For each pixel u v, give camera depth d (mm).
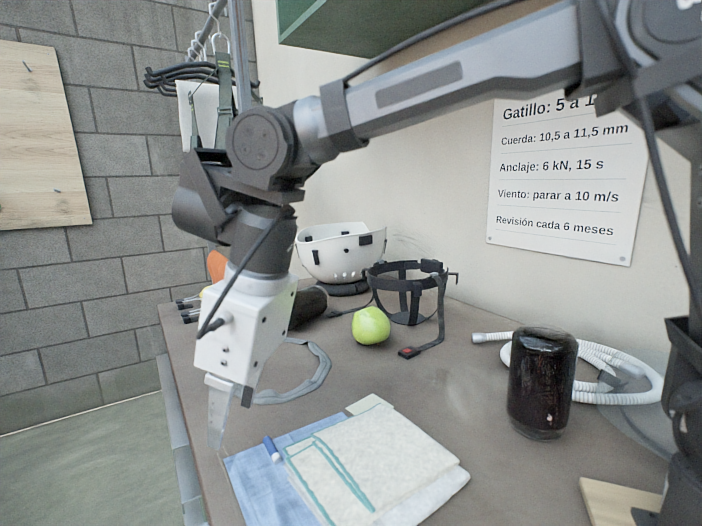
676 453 298
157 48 1778
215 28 1888
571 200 686
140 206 1867
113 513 1328
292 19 960
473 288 930
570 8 218
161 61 1796
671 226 203
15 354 1726
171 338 770
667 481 293
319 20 827
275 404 536
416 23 857
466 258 936
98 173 1752
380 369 625
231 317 324
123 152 1787
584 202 667
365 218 1314
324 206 1576
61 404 1859
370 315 688
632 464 409
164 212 1929
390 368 627
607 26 190
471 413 502
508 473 400
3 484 1480
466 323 804
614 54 211
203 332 283
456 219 945
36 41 1564
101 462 1569
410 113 265
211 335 338
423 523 346
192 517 750
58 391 1841
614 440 445
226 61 1245
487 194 852
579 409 503
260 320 330
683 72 192
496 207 831
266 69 1914
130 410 1916
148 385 2054
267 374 619
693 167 244
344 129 277
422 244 1073
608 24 190
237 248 333
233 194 344
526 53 230
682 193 552
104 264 1836
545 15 224
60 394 1848
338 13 794
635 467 405
